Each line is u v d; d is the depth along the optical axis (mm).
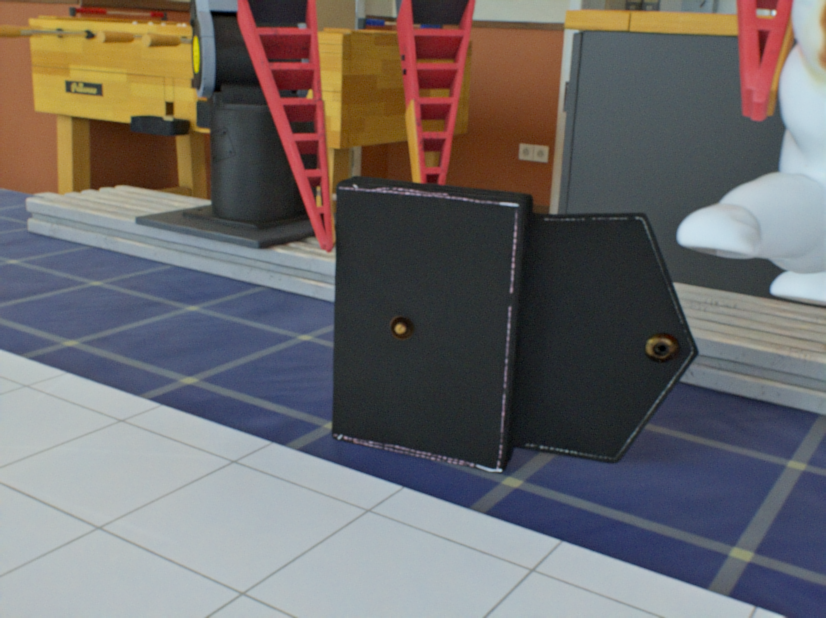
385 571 327
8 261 723
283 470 398
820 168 174
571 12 1500
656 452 437
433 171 416
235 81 692
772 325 539
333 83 2727
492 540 350
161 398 473
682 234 148
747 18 183
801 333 526
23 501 362
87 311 608
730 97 1408
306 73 417
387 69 2894
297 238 699
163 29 3038
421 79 433
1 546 331
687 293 600
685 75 1436
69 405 454
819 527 375
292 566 327
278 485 384
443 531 355
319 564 329
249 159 703
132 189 881
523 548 345
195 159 4005
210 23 676
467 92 3332
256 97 702
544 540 352
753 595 326
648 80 1468
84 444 413
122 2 3771
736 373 511
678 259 1503
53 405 454
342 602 308
